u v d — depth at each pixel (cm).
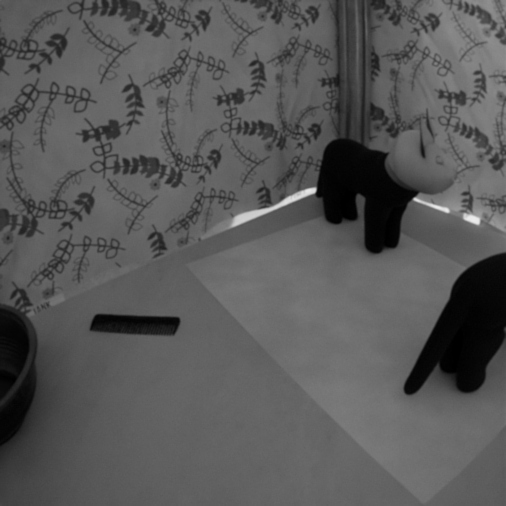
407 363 40.5
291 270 55.8
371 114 73.9
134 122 50.7
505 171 57.8
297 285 52.9
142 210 56.3
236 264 57.7
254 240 62.9
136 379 40.9
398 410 35.7
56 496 28.8
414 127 67.4
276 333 45.7
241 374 41.0
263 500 29.3
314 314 48.0
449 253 57.0
